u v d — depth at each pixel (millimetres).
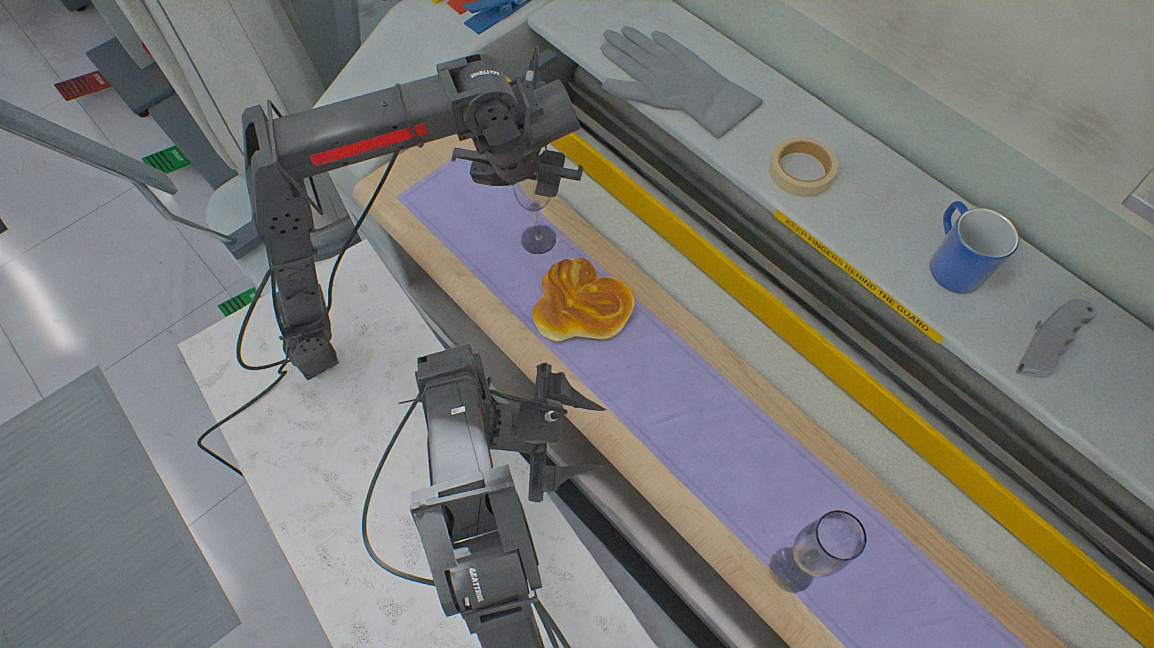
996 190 1078
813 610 922
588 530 1949
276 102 1555
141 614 1849
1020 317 999
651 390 1068
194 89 1546
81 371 2187
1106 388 948
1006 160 1034
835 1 1087
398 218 1223
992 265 947
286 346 1047
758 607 938
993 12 917
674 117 1180
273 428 1050
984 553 971
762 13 1211
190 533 1952
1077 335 985
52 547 1931
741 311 1141
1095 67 864
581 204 1254
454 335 1551
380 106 746
